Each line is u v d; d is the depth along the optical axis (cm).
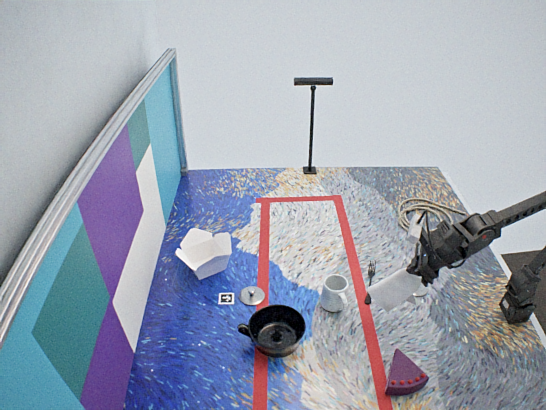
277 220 165.4
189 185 187.3
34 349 57.1
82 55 95.9
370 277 136.8
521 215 92.2
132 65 141.5
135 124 121.6
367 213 169.0
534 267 107.4
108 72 116.8
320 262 144.8
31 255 56.0
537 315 219.6
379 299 112.3
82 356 75.8
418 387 97.7
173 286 134.6
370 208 171.9
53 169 82.9
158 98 149.5
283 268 142.4
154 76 131.7
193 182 189.4
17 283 50.8
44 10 72.2
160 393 100.0
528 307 113.0
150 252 136.9
